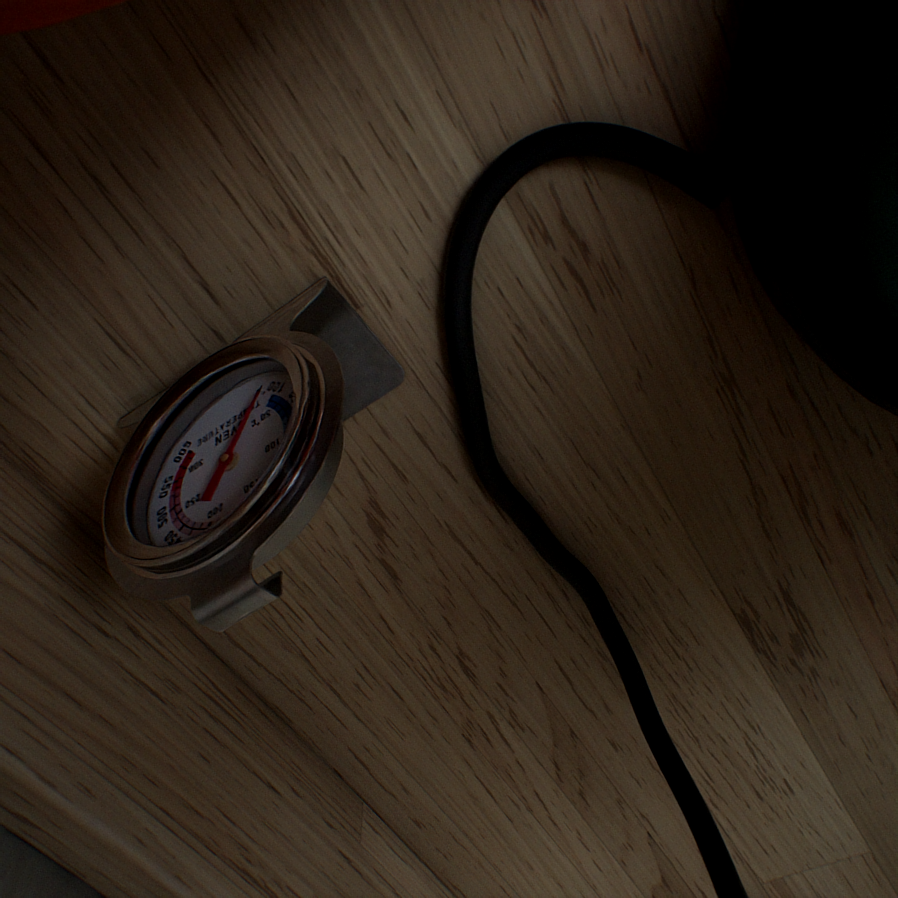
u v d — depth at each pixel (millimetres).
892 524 256
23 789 197
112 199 199
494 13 182
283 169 196
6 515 222
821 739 305
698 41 187
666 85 190
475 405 222
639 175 200
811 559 263
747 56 179
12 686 201
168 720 240
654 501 249
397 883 309
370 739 298
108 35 182
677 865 340
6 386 222
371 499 245
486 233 205
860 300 187
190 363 220
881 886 348
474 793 315
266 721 280
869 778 315
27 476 236
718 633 278
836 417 237
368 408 229
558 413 232
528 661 281
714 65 189
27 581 218
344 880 281
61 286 209
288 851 262
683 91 191
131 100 188
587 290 214
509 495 238
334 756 301
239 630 269
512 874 340
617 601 269
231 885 235
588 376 227
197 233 203
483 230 200
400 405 229
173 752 236
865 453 243
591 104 192
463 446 237
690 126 195
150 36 182
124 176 196
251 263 207
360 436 234
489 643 277
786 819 327
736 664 285
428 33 183
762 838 332
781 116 175
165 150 193
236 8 180
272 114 190
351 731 295
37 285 209
